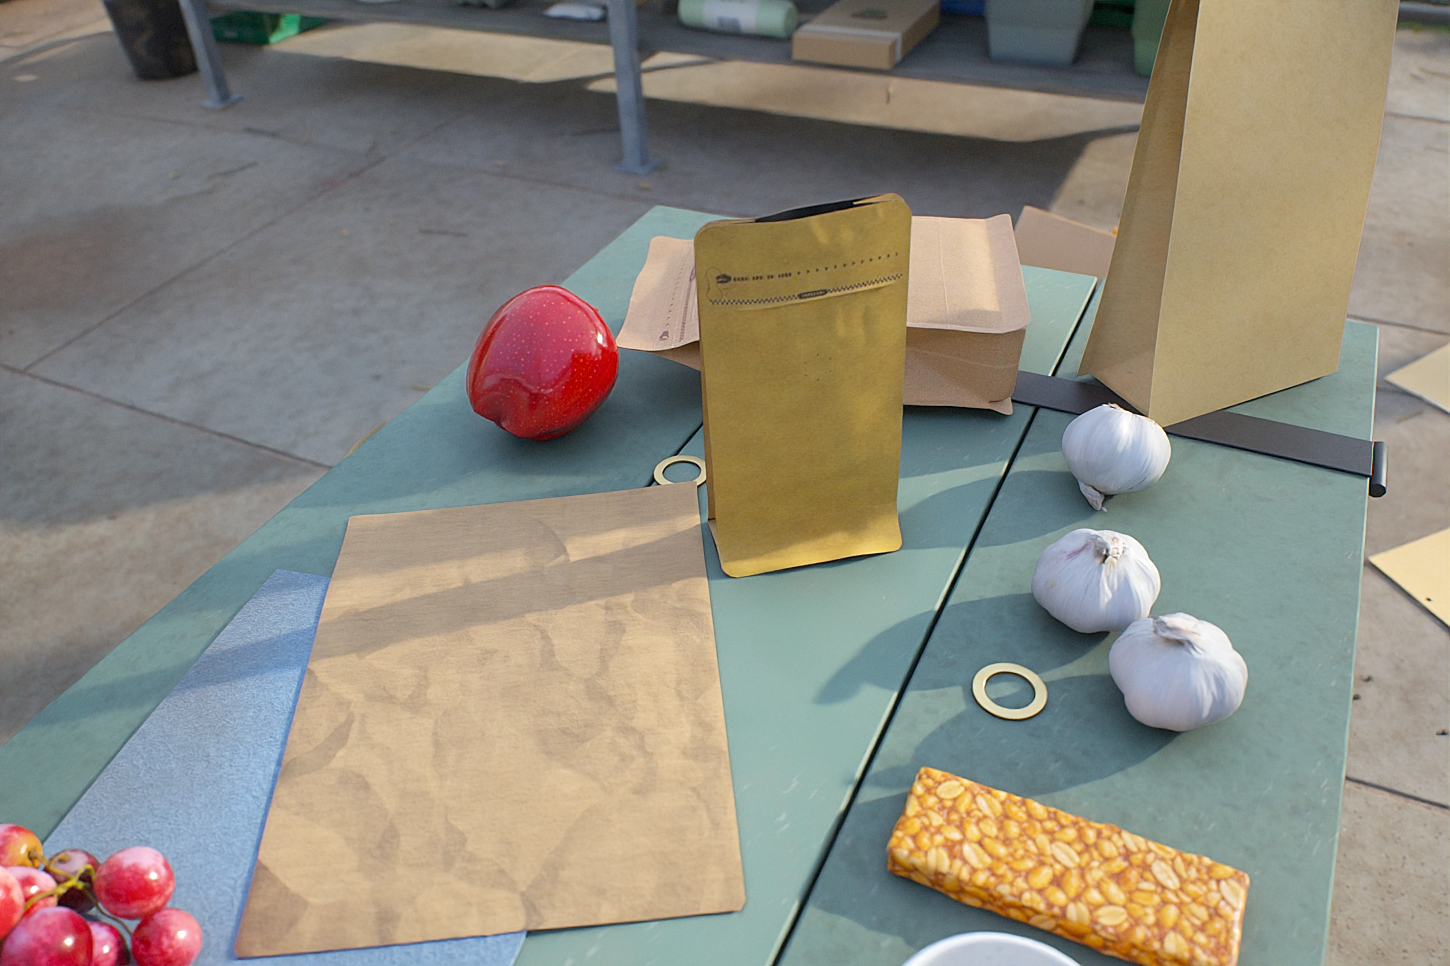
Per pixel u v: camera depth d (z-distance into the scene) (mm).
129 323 1932
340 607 528
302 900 407
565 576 540
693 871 411
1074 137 2375
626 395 667
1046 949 313
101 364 1827
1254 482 574
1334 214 586
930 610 513
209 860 424
